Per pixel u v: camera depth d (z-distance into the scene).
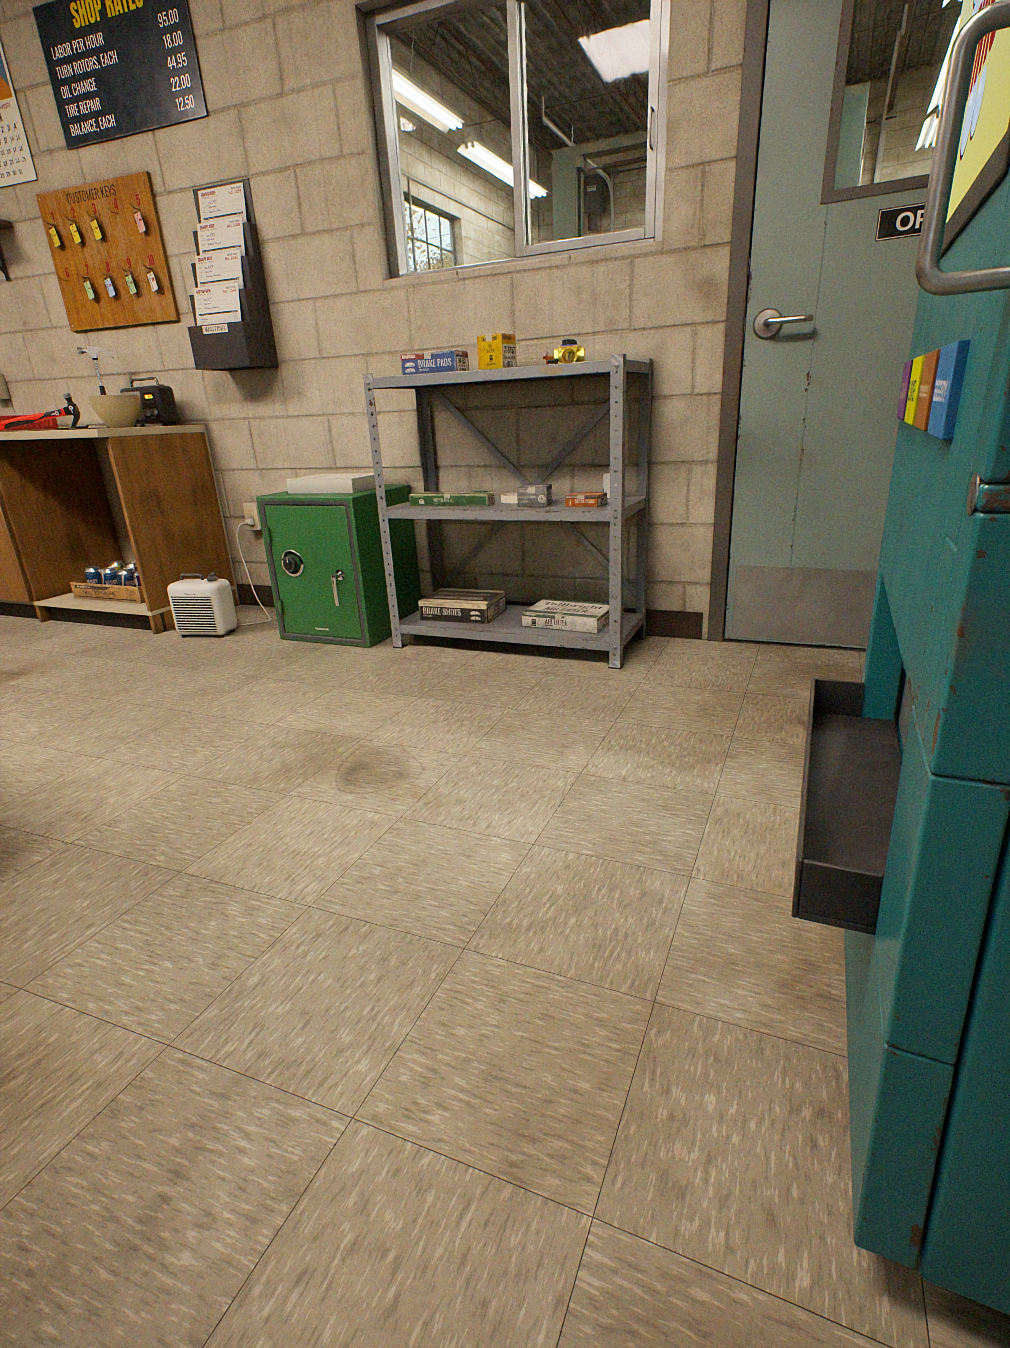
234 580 3.308
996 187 0.513
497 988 1.059
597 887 1.266
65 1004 1.079
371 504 2.553
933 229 0.416
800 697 2.016
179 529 3.002
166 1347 0.681
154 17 2.558
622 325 2.293
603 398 2.391
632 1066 0.926
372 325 2.629
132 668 2.547
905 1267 0.711
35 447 3.115
